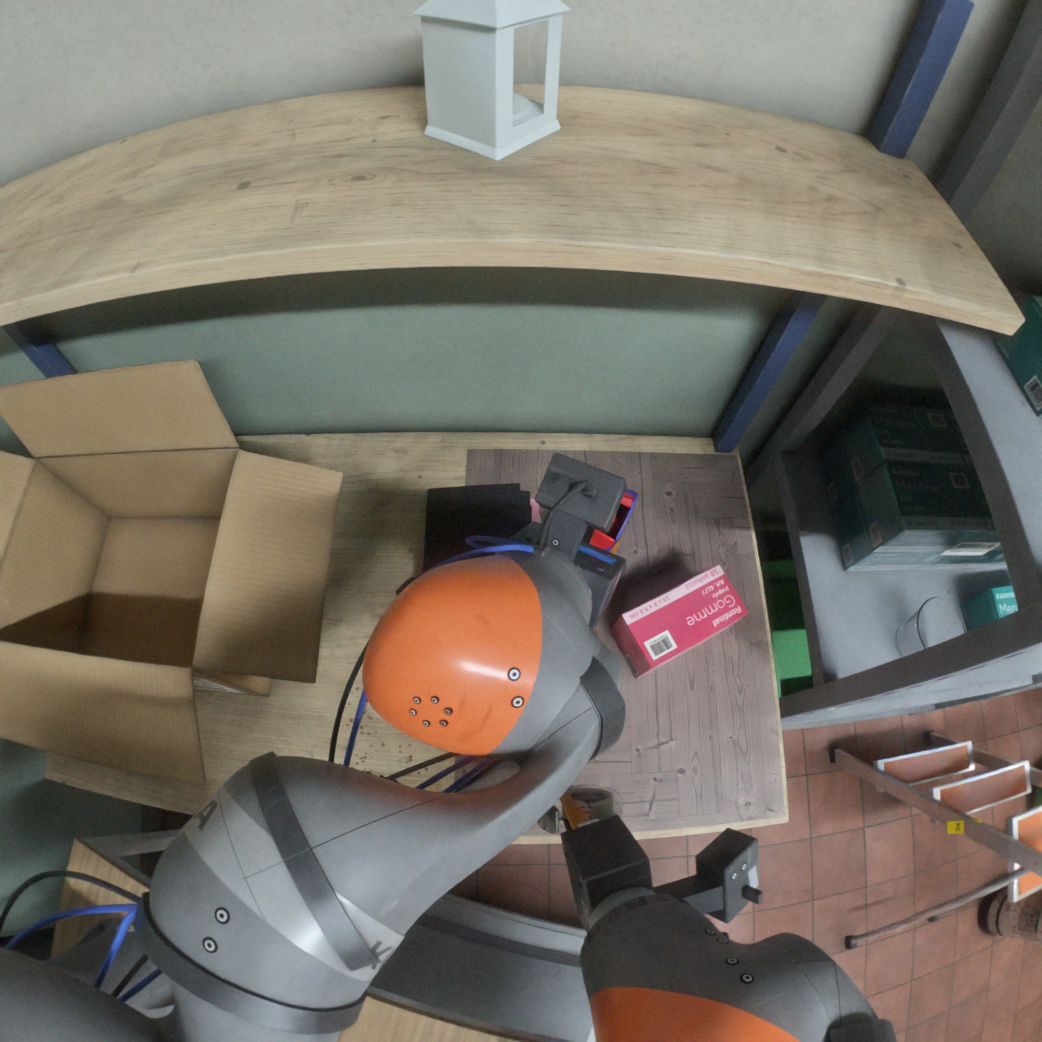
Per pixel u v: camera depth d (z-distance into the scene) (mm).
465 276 586
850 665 684
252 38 310
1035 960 1110
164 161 326
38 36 227
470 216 283
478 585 330
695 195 304
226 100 360
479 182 299
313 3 293
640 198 298
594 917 357
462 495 805
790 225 299
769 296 602
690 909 323
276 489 606
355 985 211
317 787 245
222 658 511
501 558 389
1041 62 222
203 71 327
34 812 828
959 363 426
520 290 608
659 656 638
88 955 438
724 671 717
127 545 750
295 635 558
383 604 740
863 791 1449
